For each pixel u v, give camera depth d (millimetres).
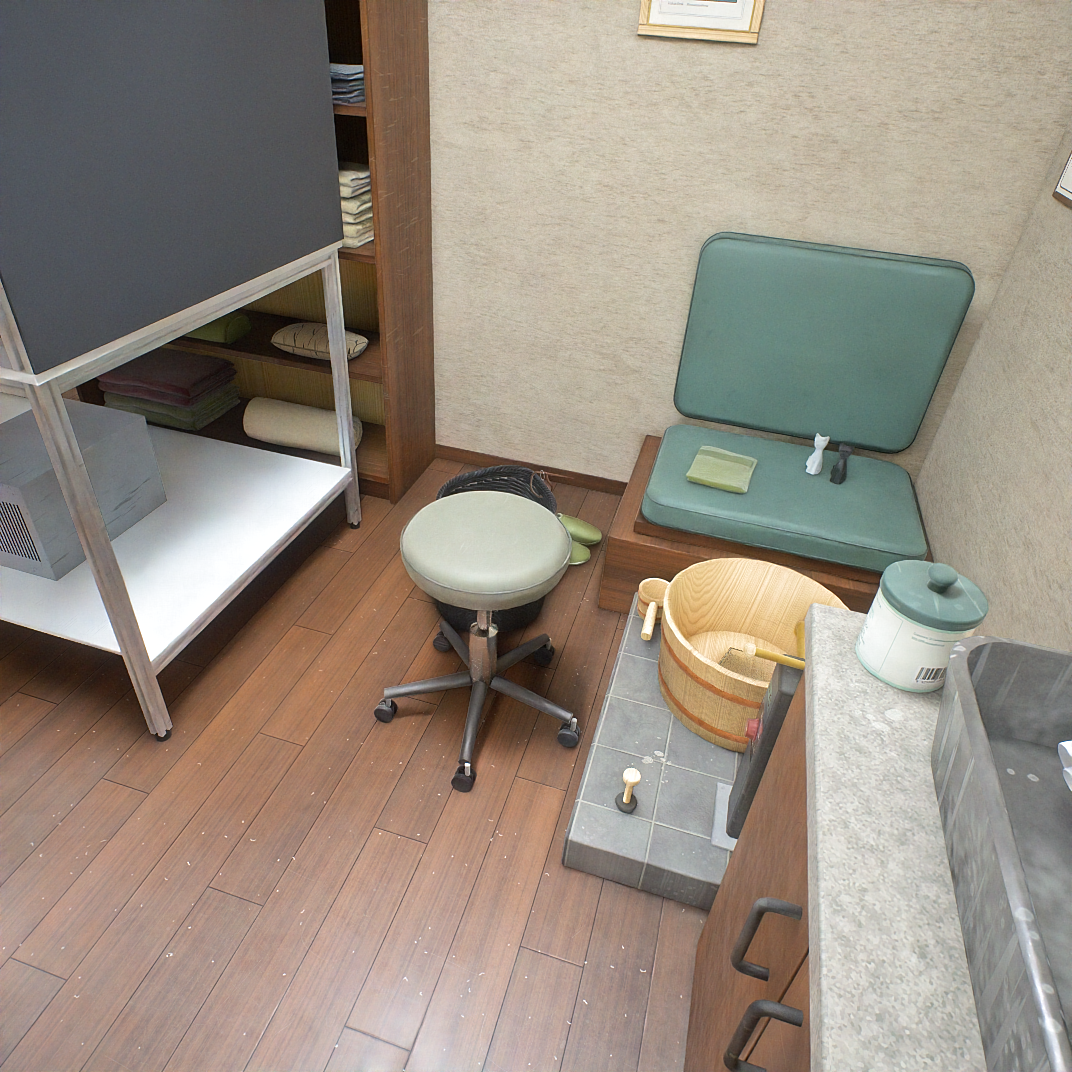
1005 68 1715
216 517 1991
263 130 1504
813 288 2003
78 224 1143
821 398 2157
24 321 1092
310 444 2518
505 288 2350
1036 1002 398
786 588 1785
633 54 1909
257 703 1768
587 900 1422
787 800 820
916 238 1952
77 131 1107
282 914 1365
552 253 2247
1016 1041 420
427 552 1420
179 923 1341
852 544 1821
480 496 1593
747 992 806
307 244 1738
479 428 2664
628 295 2251
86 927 1325
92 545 1339
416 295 2306
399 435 2412
